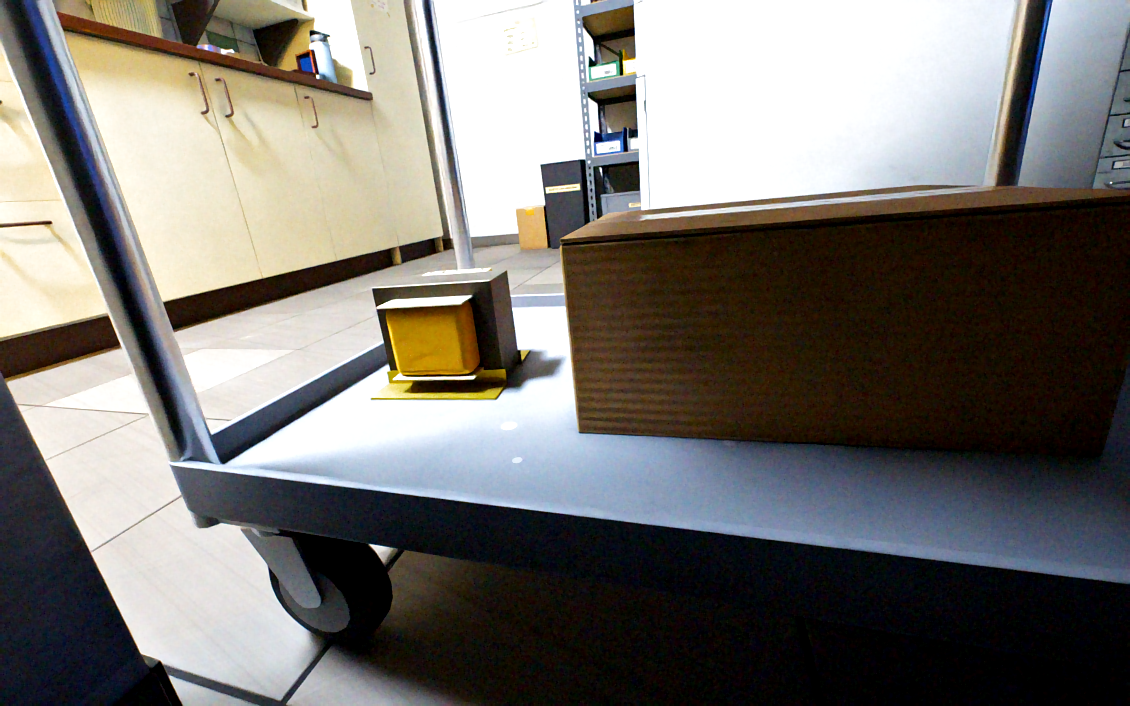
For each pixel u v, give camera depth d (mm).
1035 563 154
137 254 258
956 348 234
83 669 232
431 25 555
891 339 241
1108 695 260
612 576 207
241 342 1244
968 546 189
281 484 256
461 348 378
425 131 2817
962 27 587
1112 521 194
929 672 281
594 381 294
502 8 2583
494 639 331
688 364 274
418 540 237
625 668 302
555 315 609
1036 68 409
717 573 189
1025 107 418
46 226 1167
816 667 291
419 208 2748
